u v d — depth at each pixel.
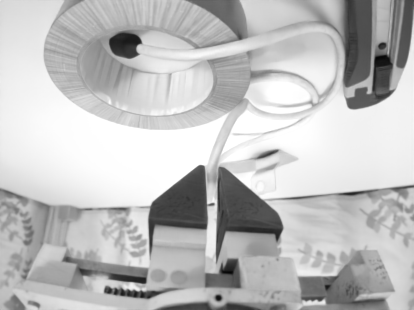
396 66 0.159
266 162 0.331
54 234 0.639
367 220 0.471
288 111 0.247
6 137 0.307
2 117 0.262
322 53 0.176
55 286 0.095
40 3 0.139
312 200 0.517
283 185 0.451
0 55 0.176
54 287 0.094
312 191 0.482
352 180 0.422
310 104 0.234
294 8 0.144
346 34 0.158
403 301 0.384
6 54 0.176
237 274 0.102
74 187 0.504
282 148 0.320
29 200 0.625
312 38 0.164
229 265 0.112
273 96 0.227
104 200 0.589
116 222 0.659
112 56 0.186
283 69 0.195
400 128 0.261
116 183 0.467
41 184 0.497
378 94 0.179
